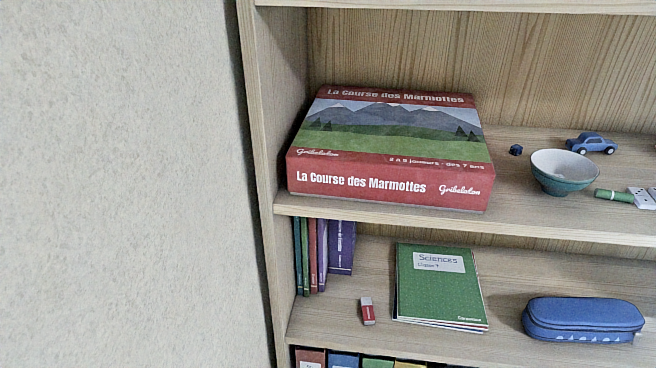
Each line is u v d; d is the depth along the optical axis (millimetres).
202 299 496
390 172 594
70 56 259
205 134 469
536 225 588
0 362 226
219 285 550
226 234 561
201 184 469
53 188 254
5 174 220
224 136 527
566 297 818
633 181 679
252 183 661
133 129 332
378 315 852
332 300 885
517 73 791
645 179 683
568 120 826
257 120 553
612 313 779
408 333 816
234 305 618
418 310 844
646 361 765
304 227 784
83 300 288
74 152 269
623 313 779
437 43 781
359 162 596
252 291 709
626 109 798
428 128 683
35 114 237
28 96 231
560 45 753
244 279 658
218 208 525
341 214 625
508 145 780
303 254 823
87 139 280
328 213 627
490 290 905
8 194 223
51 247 256
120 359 338
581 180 594
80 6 265
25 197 234
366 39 796
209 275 512
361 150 623
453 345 794
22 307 238
